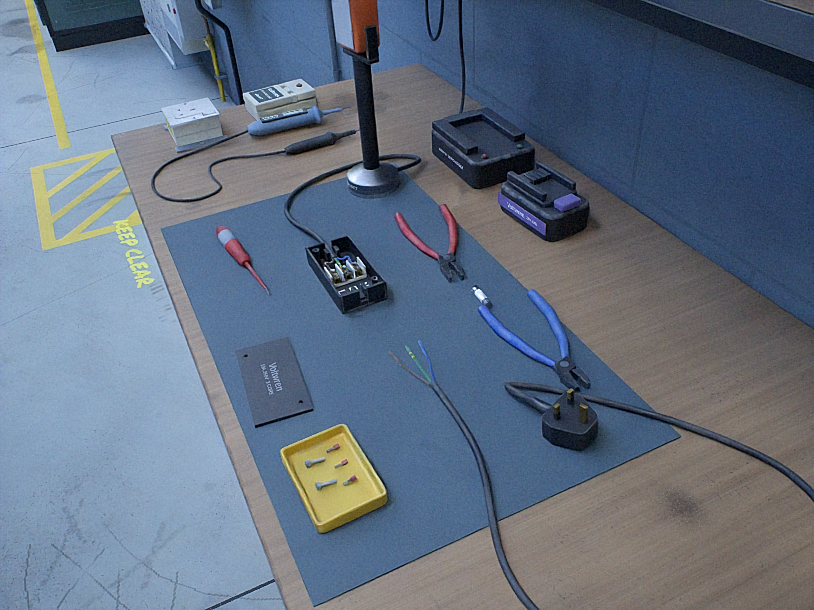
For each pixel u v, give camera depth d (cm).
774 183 81.8
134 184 119.0
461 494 67.2
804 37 46.7
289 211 108.9
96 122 359.4
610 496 66.3
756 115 81.1
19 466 189.1
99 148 336.0
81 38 448.0
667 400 75.0
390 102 138.6
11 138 350.5
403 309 89.0
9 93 396.9
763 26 49.2
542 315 86.5
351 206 109.0
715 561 60.7
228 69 354.6
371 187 109.2
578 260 95.1
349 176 111.3
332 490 68.1
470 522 64.8
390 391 78.2
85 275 255.7
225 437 74.8
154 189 116.4
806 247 80.5
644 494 66.3
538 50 114.9
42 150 337.9
